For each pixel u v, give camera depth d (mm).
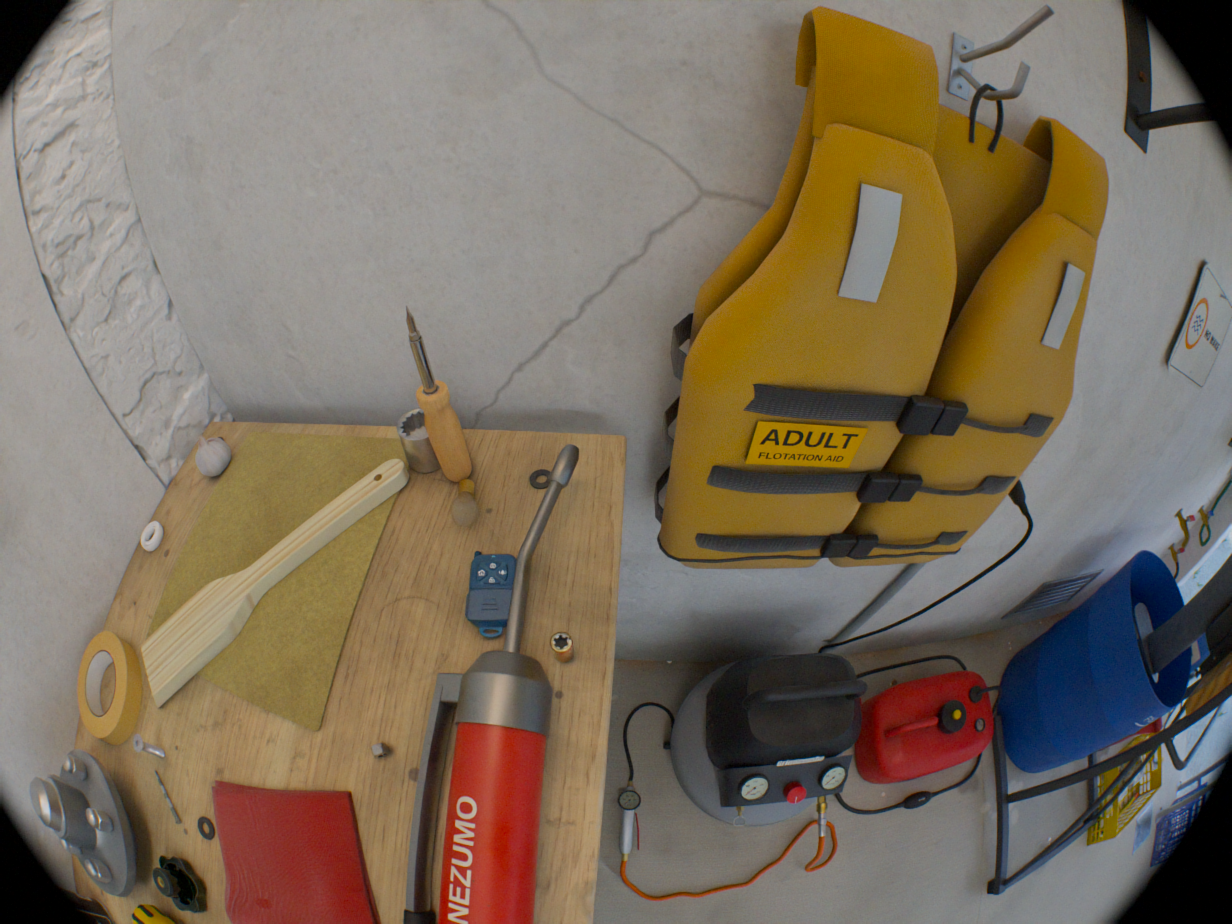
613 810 849
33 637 145
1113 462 461
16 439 155
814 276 259
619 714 1020
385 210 336
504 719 229
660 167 305
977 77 181
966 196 237
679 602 836
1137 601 586
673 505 454
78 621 227
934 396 327
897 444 389
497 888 160
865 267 246
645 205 330
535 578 356
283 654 293
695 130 280
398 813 223
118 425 323
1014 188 214
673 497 446
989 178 218
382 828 213
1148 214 168
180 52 160
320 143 281
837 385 318
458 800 197
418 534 383
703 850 764
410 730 267
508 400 495
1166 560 773
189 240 332
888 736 778
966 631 1021
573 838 221
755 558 505
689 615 881
